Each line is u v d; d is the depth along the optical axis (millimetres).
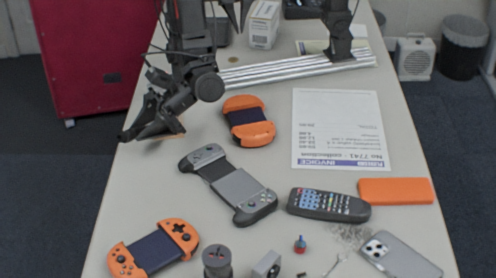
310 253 970
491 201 2321
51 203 2383
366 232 1003
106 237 1007
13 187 2465
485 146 2615
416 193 1054
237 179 1098
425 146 2627
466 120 2781
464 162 2528
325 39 1558
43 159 2617
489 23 2956
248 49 1521
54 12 2397
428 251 960
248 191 1071
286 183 1111
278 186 1105
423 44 2940
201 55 1125
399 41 2975
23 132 2788
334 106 1306
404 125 1246
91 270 947
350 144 1197
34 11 2361
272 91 1361
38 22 2411
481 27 3002
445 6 3125
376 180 1087
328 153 1176
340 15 1308
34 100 3015
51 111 2926
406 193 1056
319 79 1398
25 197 2413
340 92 1350
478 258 2078
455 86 3028
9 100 3026
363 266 943
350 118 1269
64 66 2590
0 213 2333
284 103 1321
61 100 2711
